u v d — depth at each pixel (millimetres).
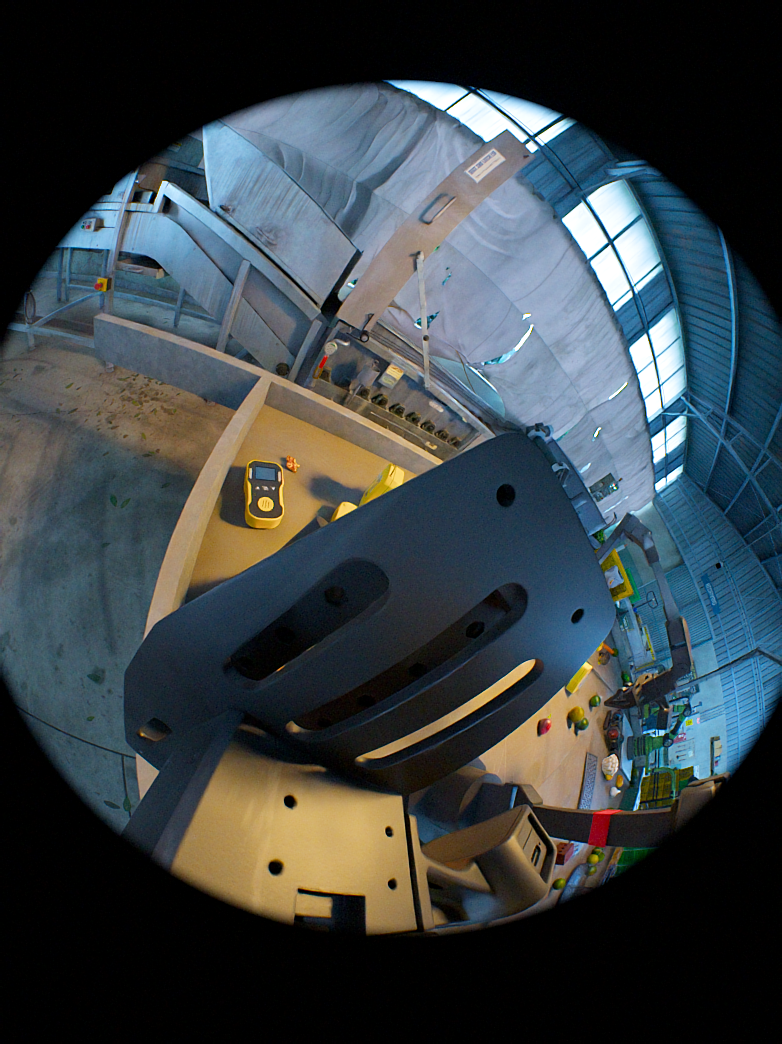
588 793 362
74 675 263
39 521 342
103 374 733
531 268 1561
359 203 1085
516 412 3160
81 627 366
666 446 3817
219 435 1149
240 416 374
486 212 1143
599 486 4134
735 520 2897
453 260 1586
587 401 2929
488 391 2944
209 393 468
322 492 492
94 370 687
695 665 2919
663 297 1404
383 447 652
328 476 525
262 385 447
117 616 491
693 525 4271
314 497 474
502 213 1130
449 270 1661
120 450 728
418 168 810
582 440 3576
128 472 730
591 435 3489
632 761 671
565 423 3278
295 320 972
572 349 2287
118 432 742
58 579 356
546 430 2395
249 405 399
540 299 1819
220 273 654
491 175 370
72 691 226
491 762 342
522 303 1906
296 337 1048
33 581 260
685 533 4475
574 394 2863
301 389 519
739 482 2248
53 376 447
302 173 746
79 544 471
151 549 693
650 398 2882
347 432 607
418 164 778
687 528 4440
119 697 353
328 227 603
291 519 417
